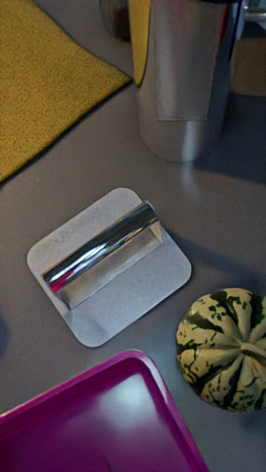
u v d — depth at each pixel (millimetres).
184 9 360
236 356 450
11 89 637
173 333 542
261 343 455
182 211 581
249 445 506
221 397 449
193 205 582
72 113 620
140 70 465
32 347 546
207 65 426
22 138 615
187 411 518
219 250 565
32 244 580
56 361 540
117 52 648
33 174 605
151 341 541
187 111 490
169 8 362
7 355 545
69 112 621
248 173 590
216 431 511
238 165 593
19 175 606
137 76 486
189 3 354
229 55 433
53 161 609
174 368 531
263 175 588
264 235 567
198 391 463
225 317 456
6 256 577
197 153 584
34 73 642
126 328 546
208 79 446
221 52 418
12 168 603
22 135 616
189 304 550
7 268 573
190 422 515
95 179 599
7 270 573
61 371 537
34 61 647
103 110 625
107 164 603
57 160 609
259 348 430
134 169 600
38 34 657
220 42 404
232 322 455
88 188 596
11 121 624
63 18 668
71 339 546
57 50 648
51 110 624
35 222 587
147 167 599
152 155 604
